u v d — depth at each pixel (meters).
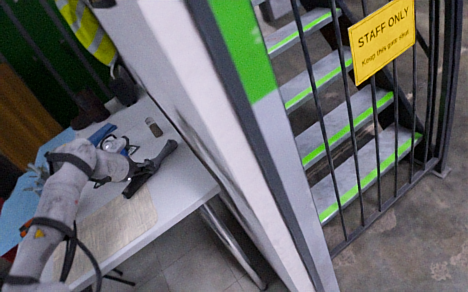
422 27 2.286
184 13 0.300
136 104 1.424
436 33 0.920
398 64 2.035
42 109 1.945
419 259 1.059
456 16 0.805
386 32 0.681
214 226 0.892
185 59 0.323
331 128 1.255
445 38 0.861
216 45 0.321
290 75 2.526
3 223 1.076
